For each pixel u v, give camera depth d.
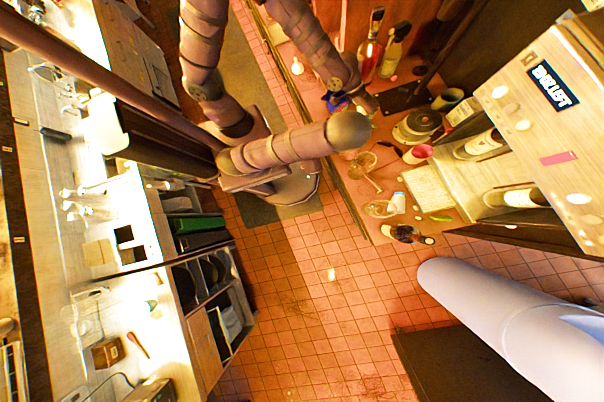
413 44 0.700
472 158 0.612
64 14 1.365
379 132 0.741
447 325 1.377
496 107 0.293
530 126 0.260
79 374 0.875
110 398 0.923
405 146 0.717
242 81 1.938
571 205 0.258
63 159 1.161
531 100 0.249
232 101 0.641
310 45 0.403
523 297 0.775
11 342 0.725
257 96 1.884
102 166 1.108
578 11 0.364
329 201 1.638
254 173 0.588
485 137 0.503
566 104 0.219
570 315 0.637
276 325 1.595
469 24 0.448
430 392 0.903
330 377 1.475
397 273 1.476
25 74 1.186
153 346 0.935
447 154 0.647
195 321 1.000
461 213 0.642
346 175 0.744
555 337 0.595
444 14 0.406
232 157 0.451
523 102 0.258
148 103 0.399
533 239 0.659
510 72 0.257
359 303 1.500
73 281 0.974
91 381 0.891
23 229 0.840
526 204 0.481
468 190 0.623
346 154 0.700
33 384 0.702
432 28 0.650
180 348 0.909
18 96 1.107
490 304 0.822
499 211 0.600
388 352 1.424
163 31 2.222
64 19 1.358
